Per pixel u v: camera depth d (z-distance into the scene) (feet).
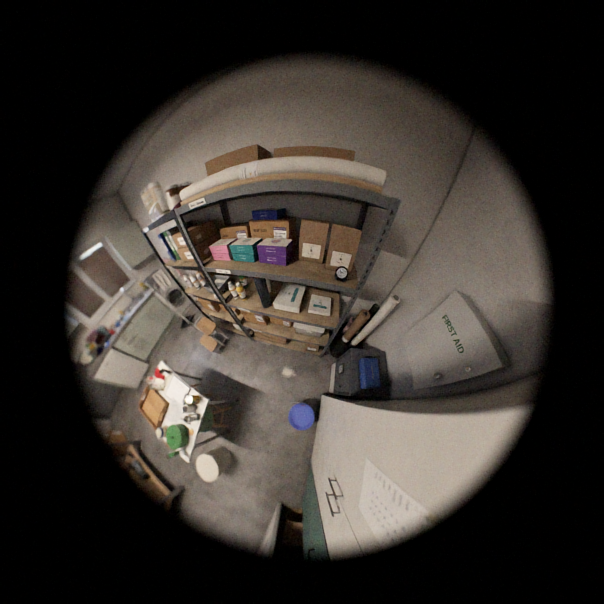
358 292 1.942
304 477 1.985
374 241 2.393
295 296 3.309
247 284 3.697
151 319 3.514
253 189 0.956
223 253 2.131
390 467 0.394
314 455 2.280
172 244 1.965
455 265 1.152
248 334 5.019
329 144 1.066
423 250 1.973
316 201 1.992
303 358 5.372
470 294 0.881
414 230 1.854
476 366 0.497
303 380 4.694
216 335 5.509
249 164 0.776
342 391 2.874
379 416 0.872
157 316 3.925
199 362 4.338
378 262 2.785
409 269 2.530
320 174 0.822
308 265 2.256
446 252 1.326
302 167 0.803
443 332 1.089
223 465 1.533
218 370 4.352
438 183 0.918
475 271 0.778
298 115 0.668
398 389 2.069
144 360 2.832
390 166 1.104
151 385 1.377
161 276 2.881
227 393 3.790
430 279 1.789
